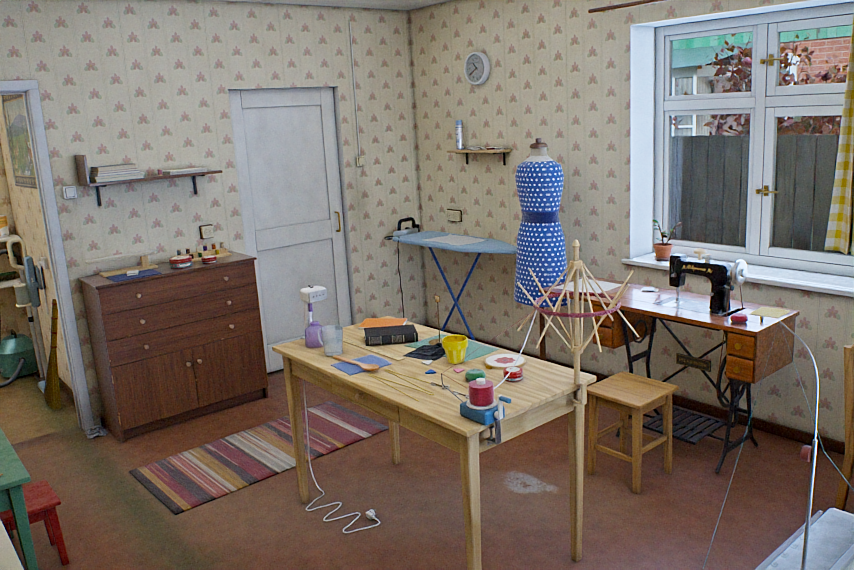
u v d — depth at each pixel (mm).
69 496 3581
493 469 3644
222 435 4219
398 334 3194
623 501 3273
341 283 5520
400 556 2959
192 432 4282
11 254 4836
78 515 3396
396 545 3038
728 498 3237
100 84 4163
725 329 3261
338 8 5100
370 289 5627
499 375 2752
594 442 3489
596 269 4572
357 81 5287
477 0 4921
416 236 5399
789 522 3017
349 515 3286
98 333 4123
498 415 2310
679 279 3616
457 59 5180
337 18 5106
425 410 2465
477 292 5484
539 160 4302
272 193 5057
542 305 4415
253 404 4666
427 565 2889
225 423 4389
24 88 3901
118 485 3674
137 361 4156
